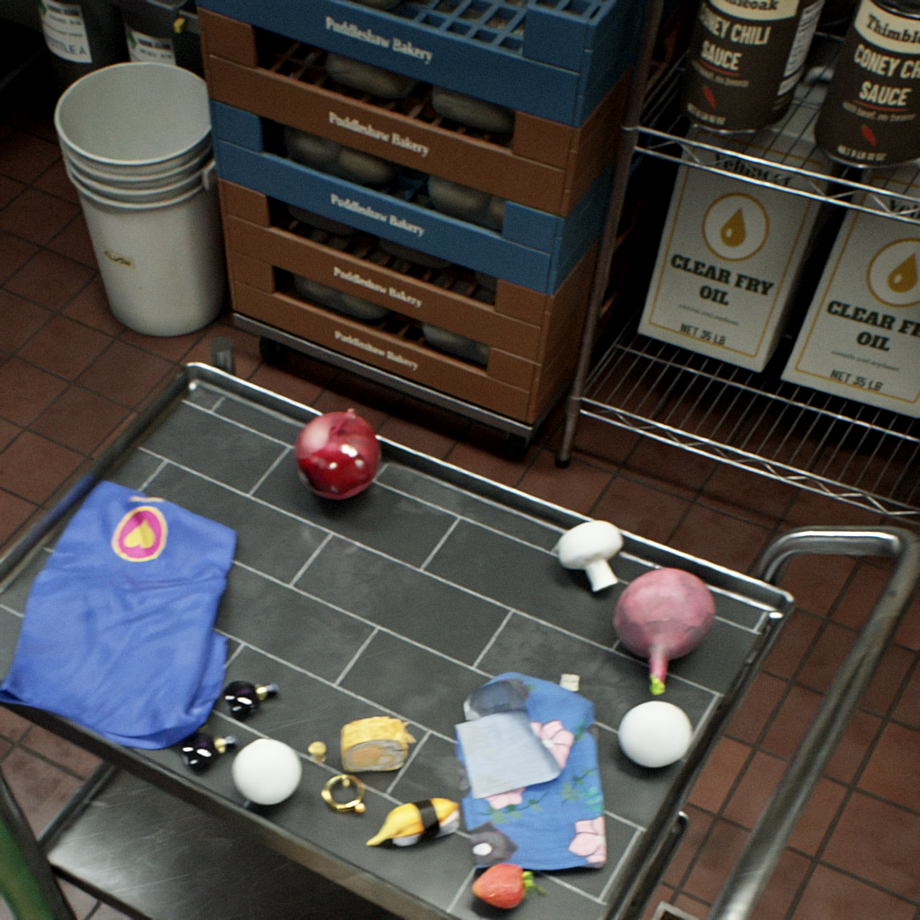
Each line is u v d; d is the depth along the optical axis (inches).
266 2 74.27
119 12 100.44
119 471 43.54
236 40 77.14
